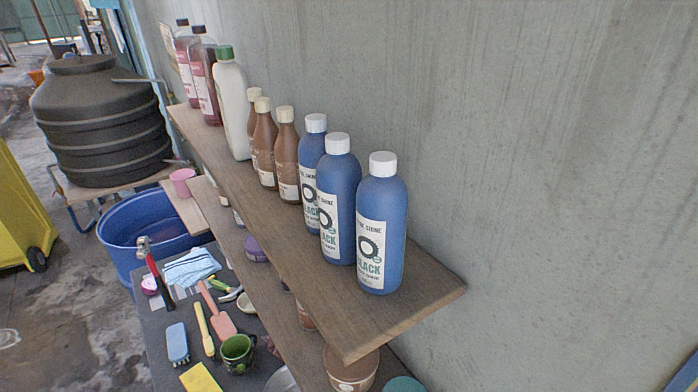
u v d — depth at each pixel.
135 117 2.482
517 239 0.406
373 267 0.452
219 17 1.055
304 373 0.743
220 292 1.417
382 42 0.490
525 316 0.433
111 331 2.277
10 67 9.005
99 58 2.436
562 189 0.342
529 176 0.367
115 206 1.883
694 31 0.229
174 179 1.813
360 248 0.450
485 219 0.437
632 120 0.275
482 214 0.438
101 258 2.863
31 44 12.007
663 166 0.268
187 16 1.389
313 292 0.488
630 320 0.326
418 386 0.581
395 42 0.468
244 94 0.748
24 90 7.125
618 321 0.336
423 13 0.414
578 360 0.388
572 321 0.379
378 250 0.434
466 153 0.428
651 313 0.309
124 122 2.433
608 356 0.356
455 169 0.452
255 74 0.953
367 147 0.607
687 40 0.234
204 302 1.375
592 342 0.367
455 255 0.506
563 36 0.297
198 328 1.275
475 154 0.417
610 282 0.331
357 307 0.465
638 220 0.294
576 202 0.334
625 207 0.300
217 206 1.271
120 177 2.572
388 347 0.801
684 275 0.279
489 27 0.351
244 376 1.122
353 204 0.475
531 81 0.333
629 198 0.295
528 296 0.419
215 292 1.417
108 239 1.804
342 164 0.449
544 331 0.415
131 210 1.969
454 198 0.471
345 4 0.531
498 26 0.343
